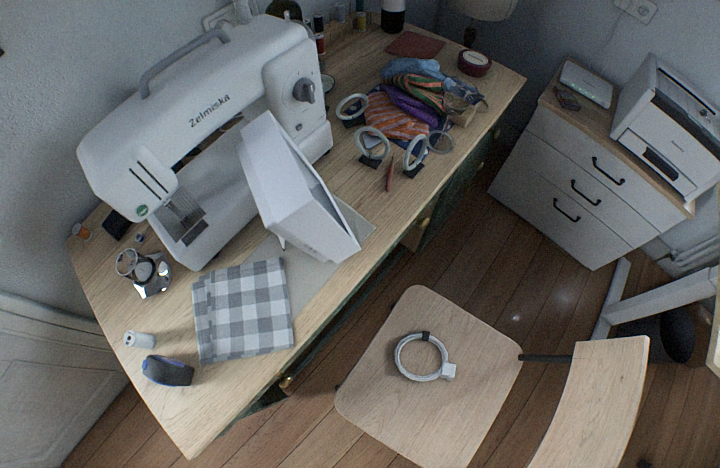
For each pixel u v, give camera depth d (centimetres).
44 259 50.2
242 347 42.9
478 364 67.8
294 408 103.2
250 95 36.6
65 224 51.8
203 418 38.4
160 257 47.5
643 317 93.9
